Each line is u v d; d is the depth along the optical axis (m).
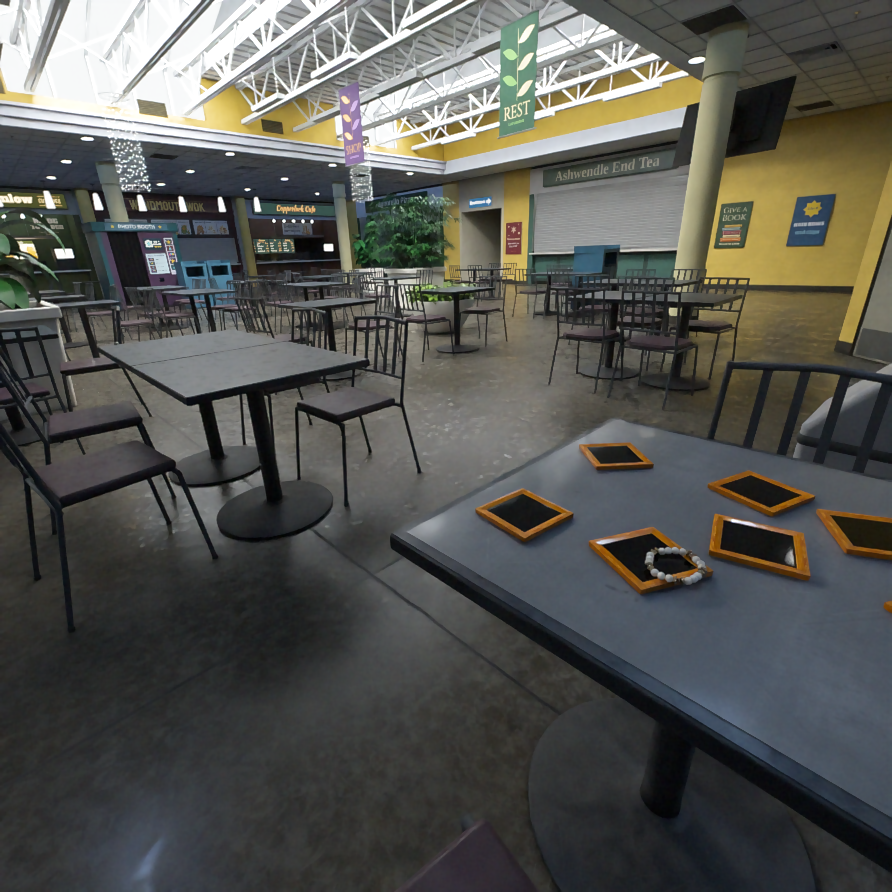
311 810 1.046
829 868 0.917
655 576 0.611
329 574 1.822
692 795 1.005
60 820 1.045
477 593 0.622
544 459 0.988
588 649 0.518
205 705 1.303
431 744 1.177
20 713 1.300
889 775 0.385
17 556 2.011
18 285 3.875
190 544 2.050
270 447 2.173
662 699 0.459
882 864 0.351
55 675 1.417
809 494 0.793
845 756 0.401
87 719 1.276
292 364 1.970
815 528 0.718
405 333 2.343
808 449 1.353
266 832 1.009
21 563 1.963
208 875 0.942
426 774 1.110
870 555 0.645
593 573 0.637
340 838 0.994
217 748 1.187
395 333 2.420
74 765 1.159
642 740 1.133
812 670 0.482
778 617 0.551
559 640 0.536
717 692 0.462
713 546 0.667
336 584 1.765
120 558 1.971
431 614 1.601
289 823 1.023
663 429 1.127
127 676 1.404
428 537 0.732
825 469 0.900
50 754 1.188
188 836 1.007
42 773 1.144
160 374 1.881
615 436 1.094
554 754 1.123
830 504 0.781
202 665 1.433
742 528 0.711
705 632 0.534
